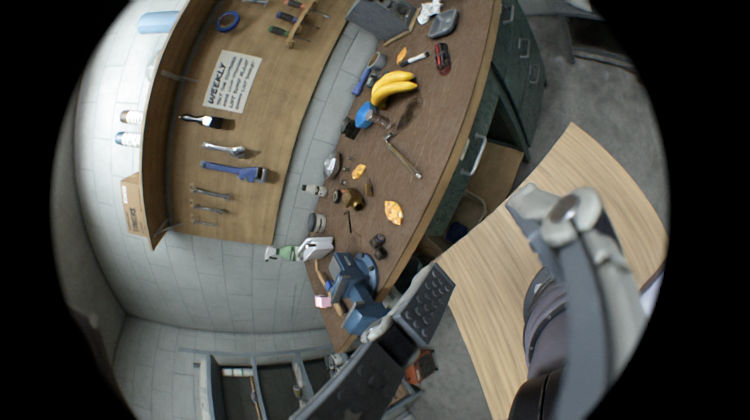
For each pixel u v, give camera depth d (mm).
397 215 446
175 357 624
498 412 168
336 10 535
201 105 516
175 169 565
